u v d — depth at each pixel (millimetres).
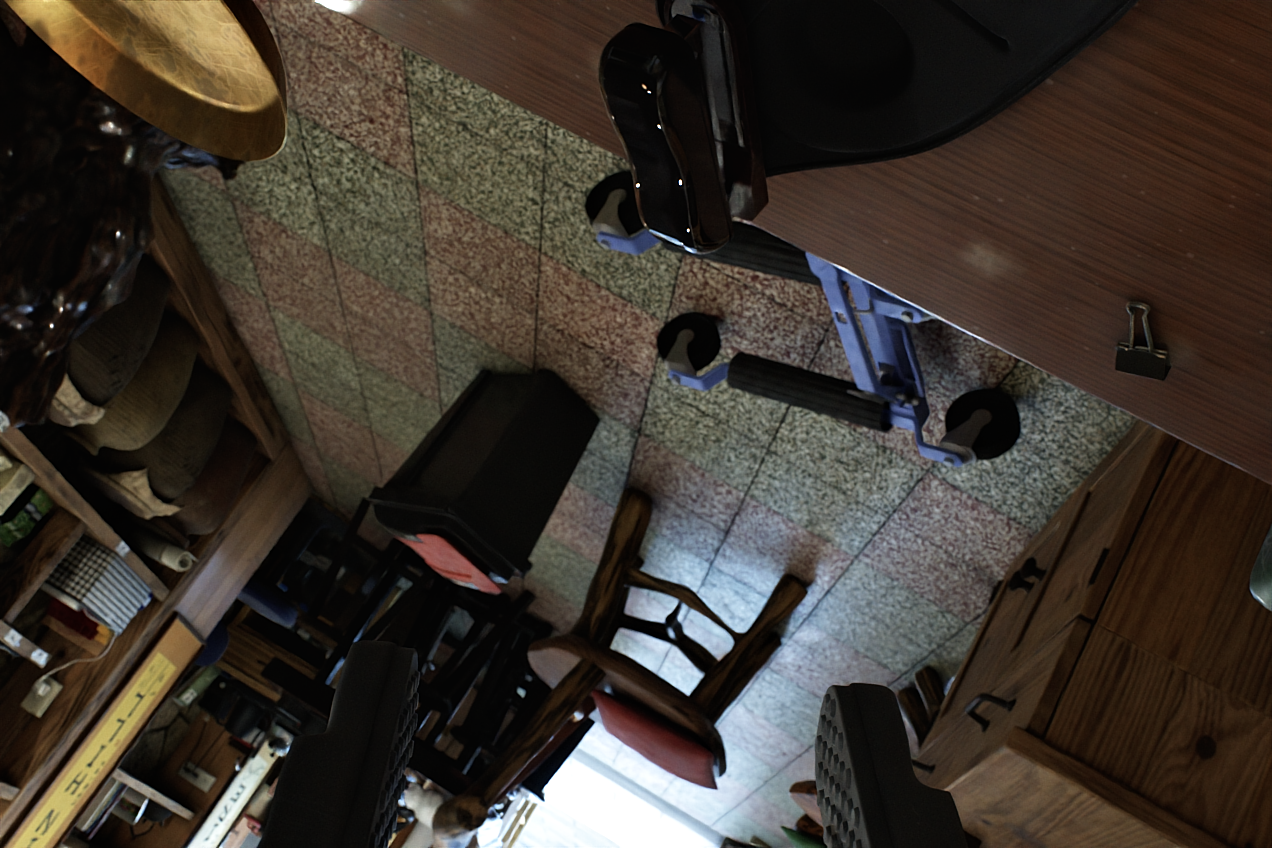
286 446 5264
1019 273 549
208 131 561
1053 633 1758
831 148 500
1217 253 483
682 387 3033
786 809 5991
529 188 2659
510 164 2622
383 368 4000
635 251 2332
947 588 3169
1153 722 1606
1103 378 578
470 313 3322
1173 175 464
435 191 2883
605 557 3665
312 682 5142
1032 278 548
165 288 3962
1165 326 530
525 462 3283
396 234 3170
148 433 4177
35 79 2893
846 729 215
